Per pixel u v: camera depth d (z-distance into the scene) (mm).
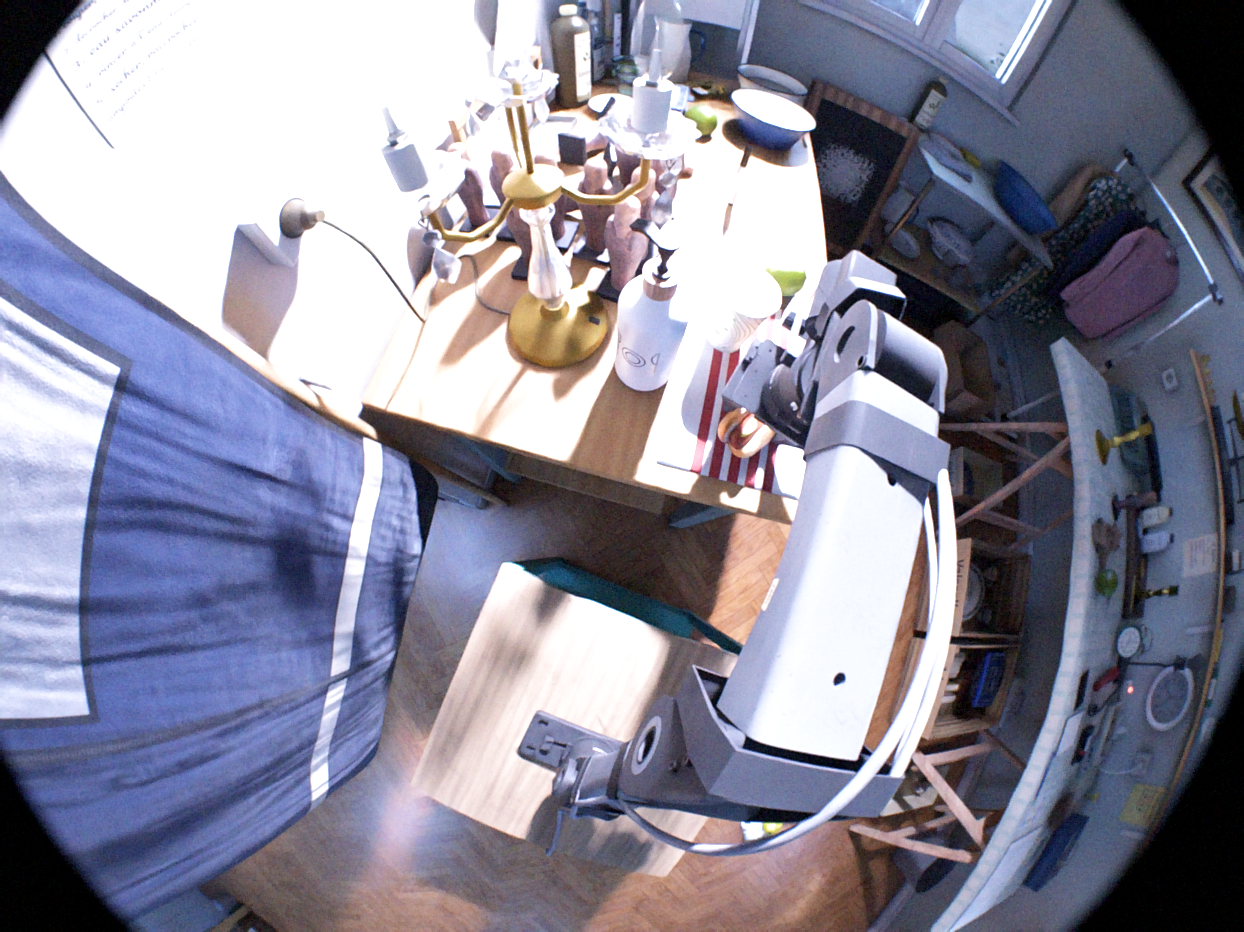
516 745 431
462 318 526
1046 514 967
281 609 259
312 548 305
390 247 462
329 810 828
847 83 846
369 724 443
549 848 375
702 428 478
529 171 276
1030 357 1177
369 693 432
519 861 827
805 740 105
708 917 710
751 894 743
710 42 899
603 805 266
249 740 185
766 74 700
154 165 103
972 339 1198
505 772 417
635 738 195
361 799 867
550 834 384
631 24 790
